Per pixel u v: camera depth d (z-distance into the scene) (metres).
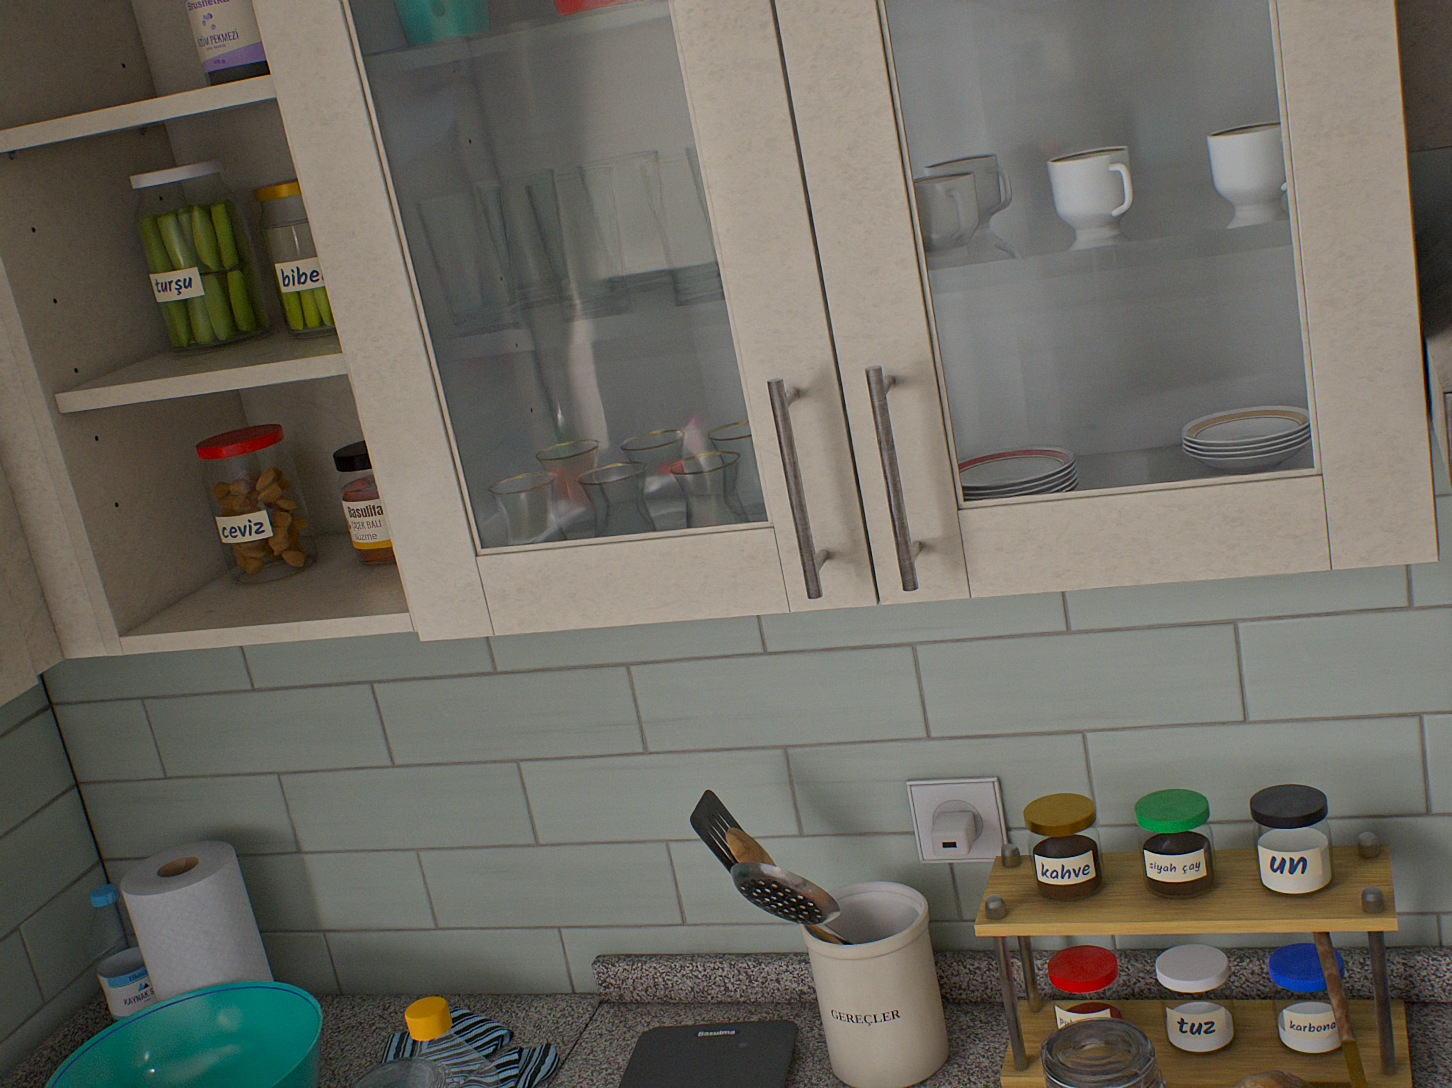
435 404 1.387
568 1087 1.780
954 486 1.289
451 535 1.423
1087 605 1.635
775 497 1.329
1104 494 1.258
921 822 1.751
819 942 1.644
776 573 1.350
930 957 1.672
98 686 2.013
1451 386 1.022
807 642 1.732
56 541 1.582
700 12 1.224
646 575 1.383
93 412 1.590
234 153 1.716
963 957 1.781
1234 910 1.527
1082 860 1.576
